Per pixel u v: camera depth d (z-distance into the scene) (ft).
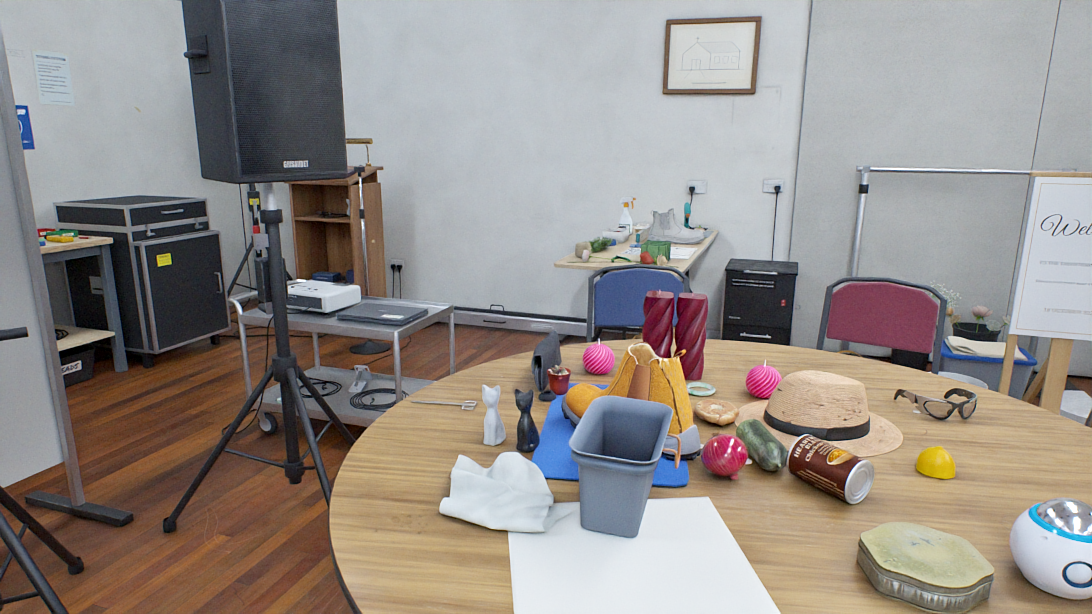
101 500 8.409
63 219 12.929
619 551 3.242
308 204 15.489
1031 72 12.056
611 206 15.146
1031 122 12.220
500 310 15.781
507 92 15.329
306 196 15.402
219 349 14.328
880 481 3.926
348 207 15.316
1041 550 2.927
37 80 13.013
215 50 6.136
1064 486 3.898
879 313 8.268
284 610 6.484
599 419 3.708
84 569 7.077
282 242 18.271
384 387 10.806
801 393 4.447
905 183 13.085
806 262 13.990
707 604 2.887
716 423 4.626
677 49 13.926
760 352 6.183
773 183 13.918
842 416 4.388
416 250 16.998
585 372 5.616
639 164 14.738
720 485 3.858
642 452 3.794
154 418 10.839
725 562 3.170
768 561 3.183
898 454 4.259
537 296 16.215
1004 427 4.672
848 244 13.655
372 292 15.492
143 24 14.984
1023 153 12.364
